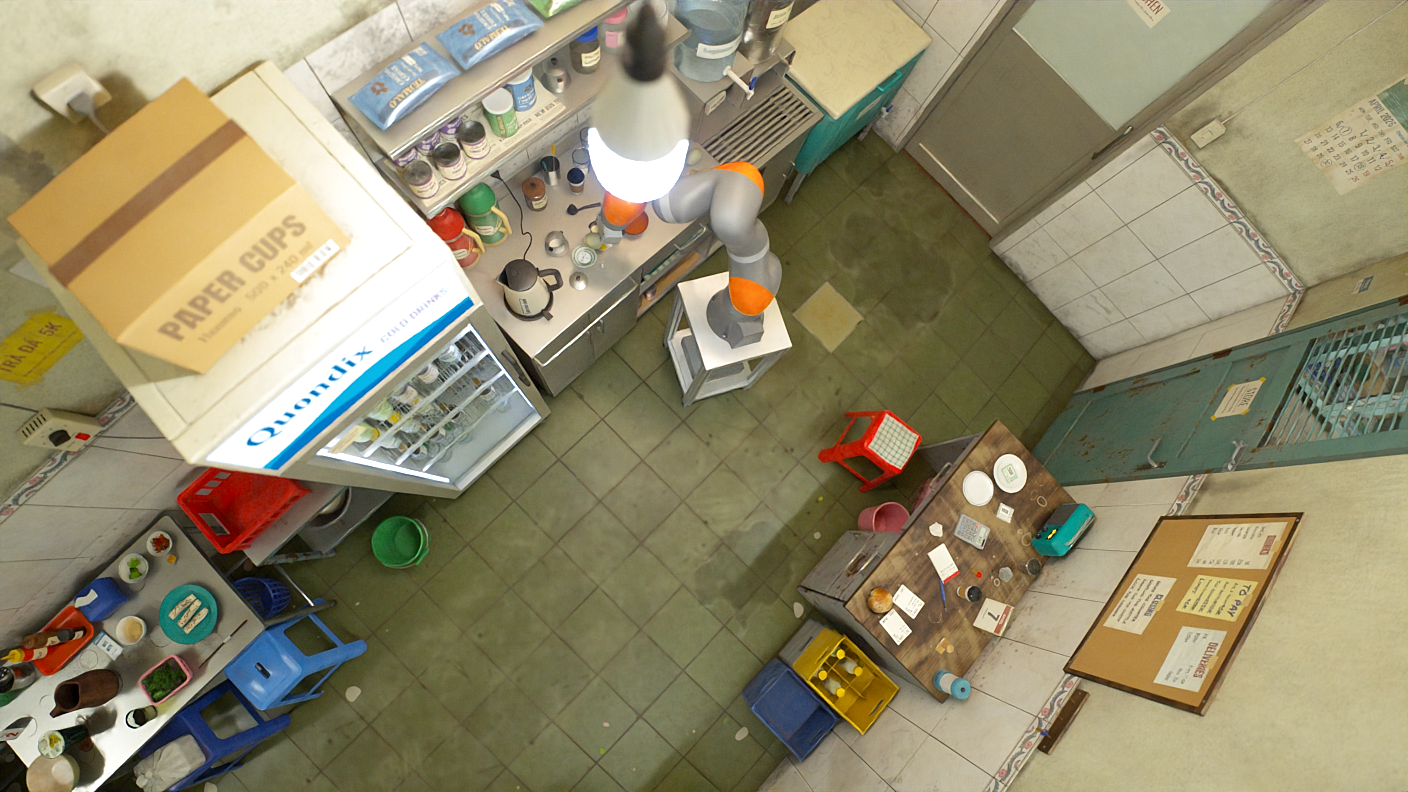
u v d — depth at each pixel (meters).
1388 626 1.129
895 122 3.373
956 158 3.327
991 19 2.525
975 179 3.338
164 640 1.828
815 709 2.828
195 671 1.830
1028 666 1.998
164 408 0.907
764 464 3.021
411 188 1.501
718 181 1.529
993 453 2.429
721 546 2.903
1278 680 1.255
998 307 3.470
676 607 2.809
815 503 3.032
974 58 2.786
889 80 2.715
